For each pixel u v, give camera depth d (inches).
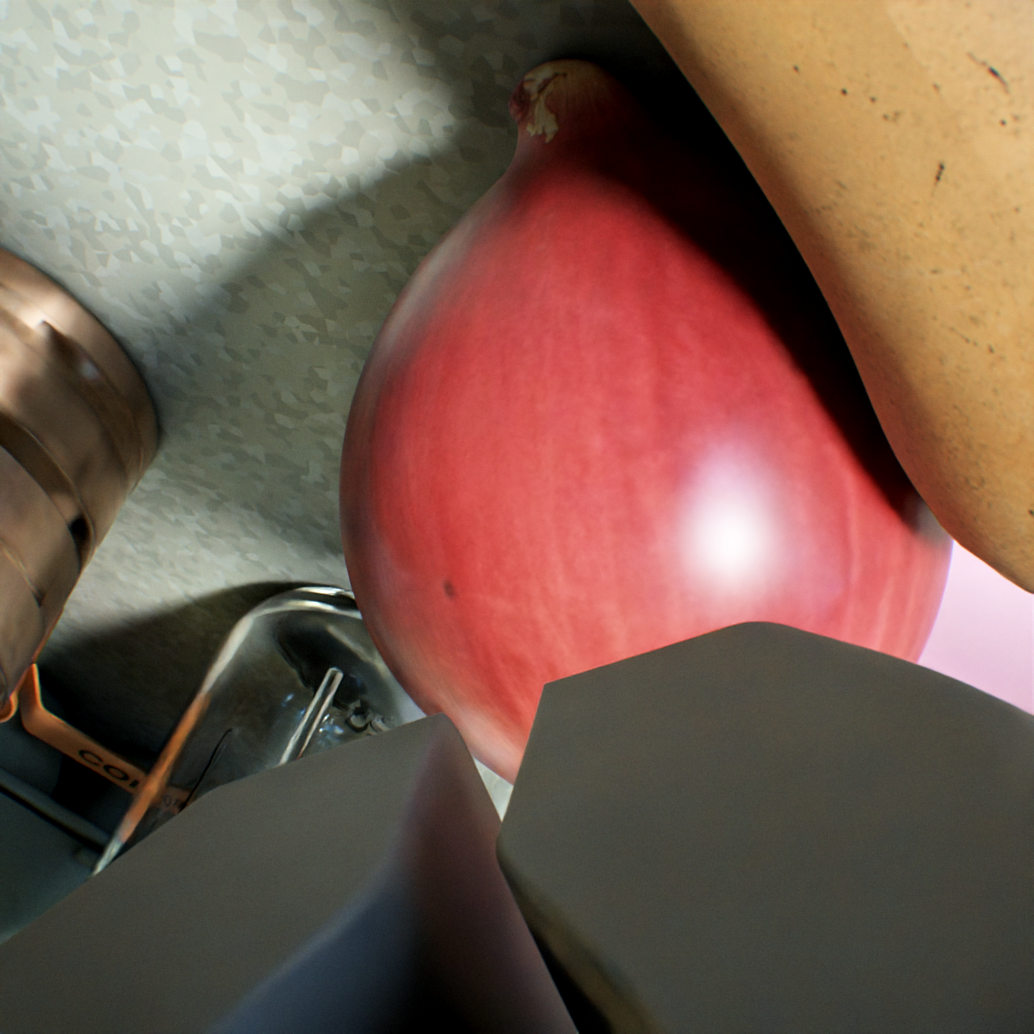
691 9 5.21
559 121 7.75
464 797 3.66
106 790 16.71
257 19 8.57
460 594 6.98
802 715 2.86
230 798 3.63
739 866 2.34
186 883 3.15
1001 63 4.92
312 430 11.44
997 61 4.92
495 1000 3.25
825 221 5.65
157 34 8.92
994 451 5.84
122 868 3.40
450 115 8.64
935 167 5.19
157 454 12.45
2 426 10.62
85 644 15.73
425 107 8.66
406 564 7.16
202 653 14.90
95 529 11.55
